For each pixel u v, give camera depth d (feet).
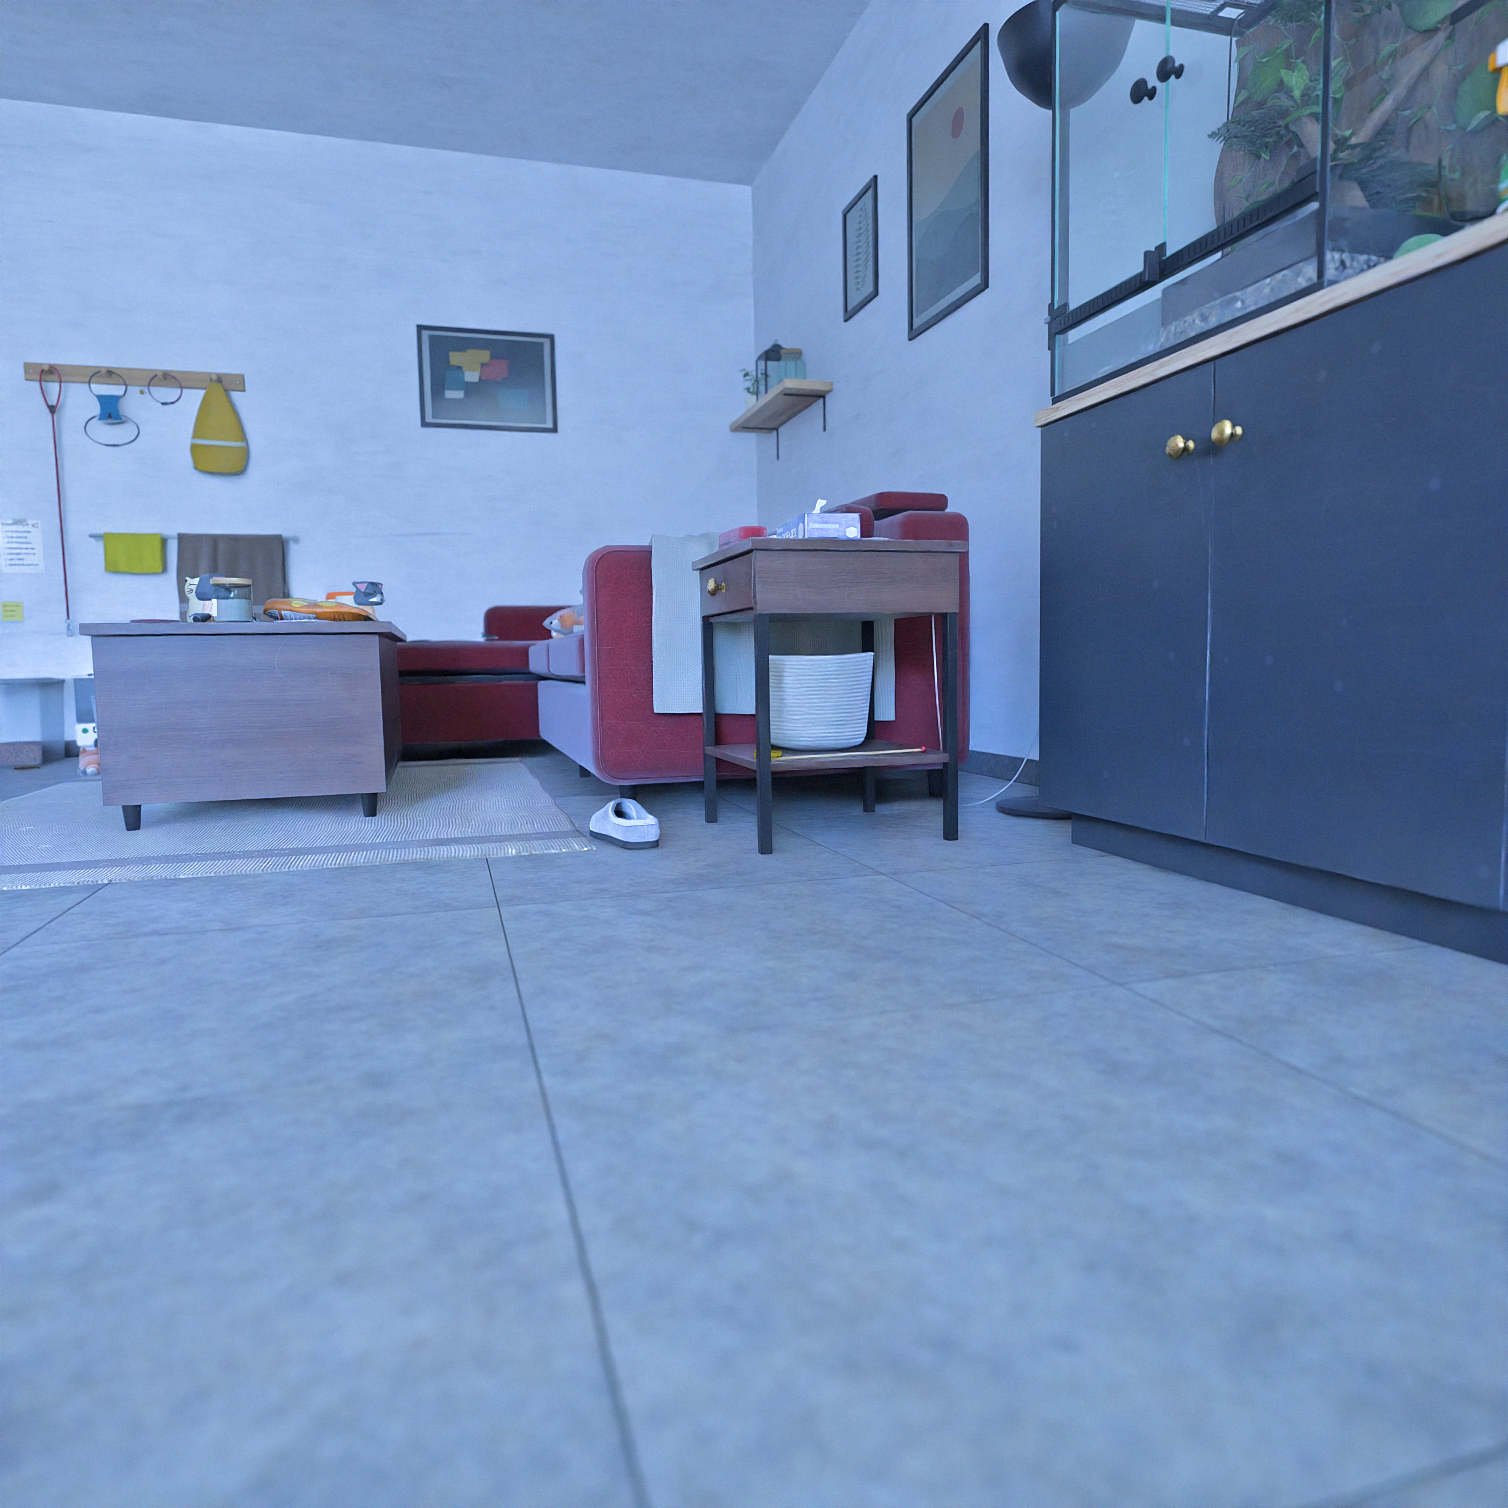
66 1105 2.762
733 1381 1.657
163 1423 1.588
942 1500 1.416
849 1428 1.551
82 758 11.789
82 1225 2.160
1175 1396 1.605
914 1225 2.102
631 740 7.598
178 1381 1.681
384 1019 3.389
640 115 14.070
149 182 13.909
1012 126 9.049
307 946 4.297
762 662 6.027
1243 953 3.950
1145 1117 2.571
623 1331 1.786
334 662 7.507
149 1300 1.898
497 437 15.436
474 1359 1.721
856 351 12.539
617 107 13.856
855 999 3.501
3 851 6.618
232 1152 2.474
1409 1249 1.986
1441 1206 2.137
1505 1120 2.520
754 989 3.627
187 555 14.156
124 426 14.044
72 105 13.561
